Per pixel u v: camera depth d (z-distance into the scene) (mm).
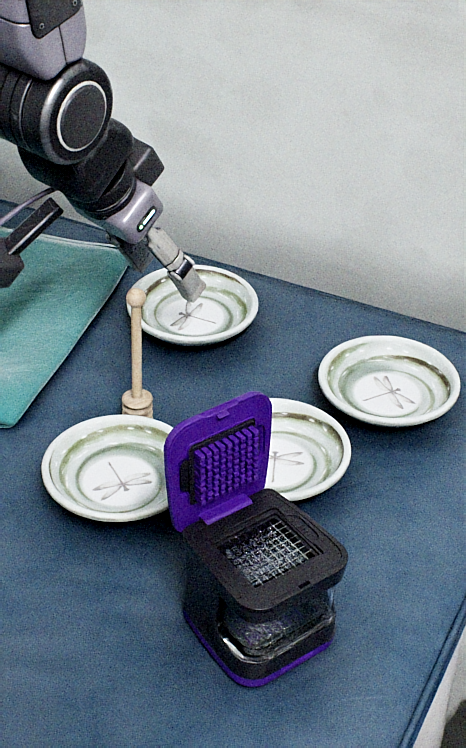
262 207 1042
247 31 960
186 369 929
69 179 750
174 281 876
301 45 947
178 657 725
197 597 719
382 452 864
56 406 892
